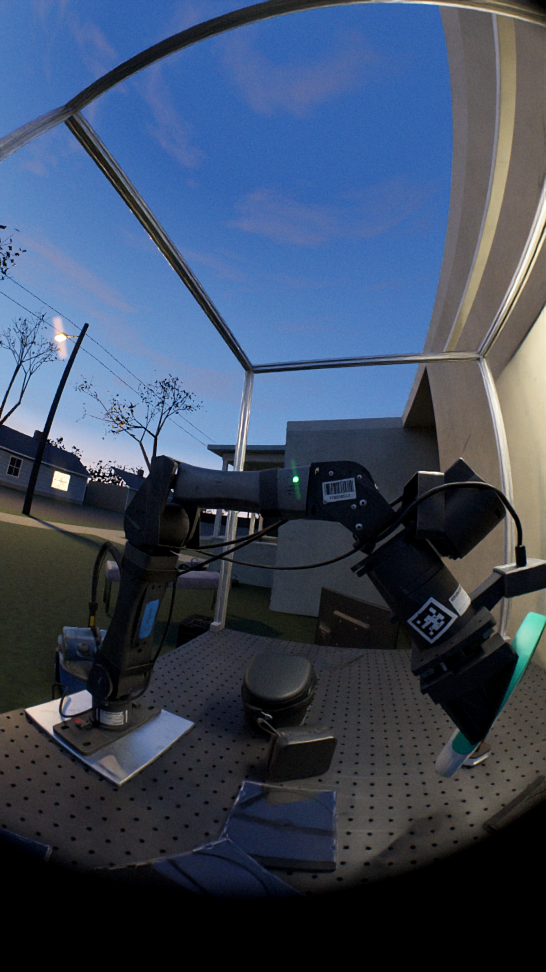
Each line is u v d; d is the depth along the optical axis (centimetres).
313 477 26.4
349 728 28.4
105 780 13.2
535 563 13.3
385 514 21.0
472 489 18.4
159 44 21.7
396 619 18.1
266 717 27.6
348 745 23.7
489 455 98.7
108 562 250.3
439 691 10.7
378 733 25.4
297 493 26.3
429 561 18.4
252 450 531.6
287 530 343.2
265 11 16.5
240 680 47.9
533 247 41.1
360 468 24.4
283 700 28.8
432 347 185.1
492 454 95.7
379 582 19.8
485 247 49.7
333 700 38.7
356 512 22.4
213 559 33.6
